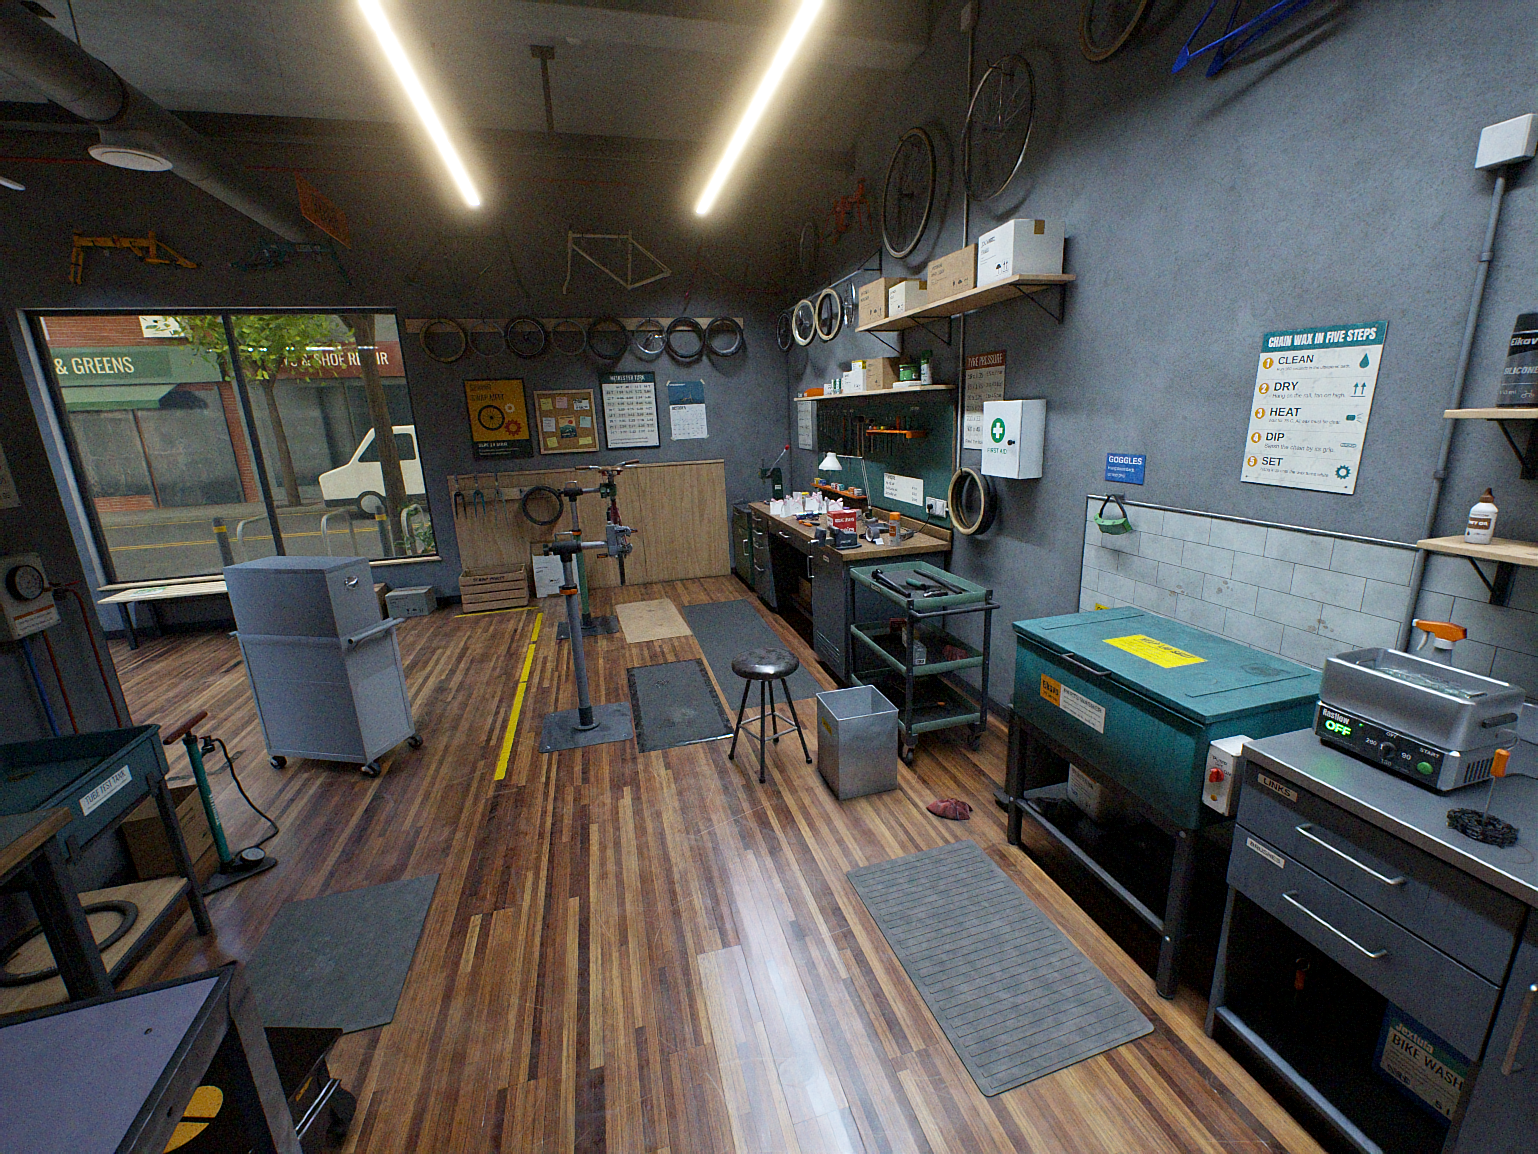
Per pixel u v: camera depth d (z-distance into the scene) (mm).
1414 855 1235
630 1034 1850
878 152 4324
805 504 5769
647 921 2265
